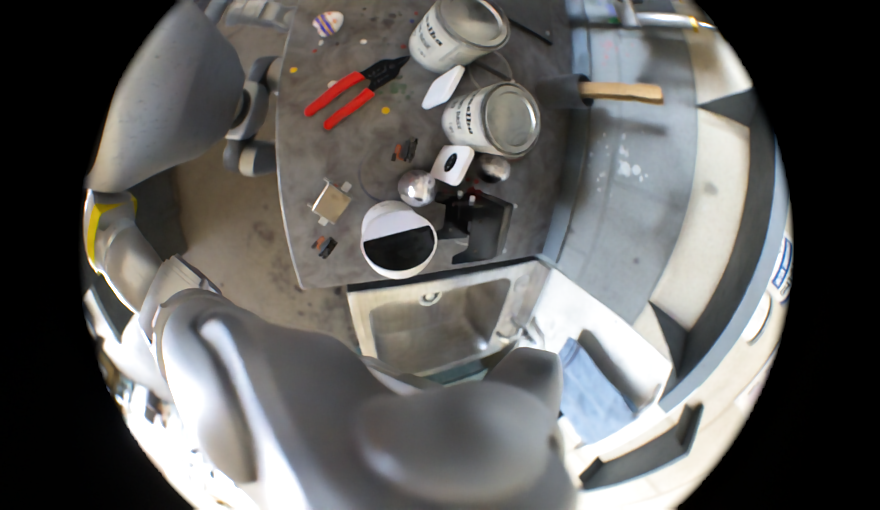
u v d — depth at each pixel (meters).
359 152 0.296
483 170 0.340
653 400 0.179
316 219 0.315
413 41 0.214
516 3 0.208
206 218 0.759
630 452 0.181
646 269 0.297
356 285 0.440
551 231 0.541
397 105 0.281
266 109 0.303
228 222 0.851
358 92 0.249
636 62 0.178
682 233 0.209
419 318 0.816
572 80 0.251
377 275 0.408
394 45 0.226
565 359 0.422
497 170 0.324
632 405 0.227
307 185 0.285
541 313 0.615
